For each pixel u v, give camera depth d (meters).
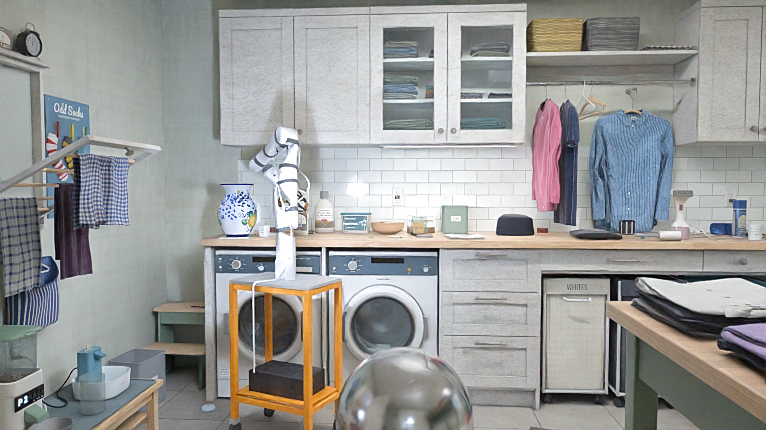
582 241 2.959
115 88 3.159
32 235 2.189
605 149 3.496
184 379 3.558
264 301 2.946
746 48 3.175
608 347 3.082
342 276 3.130
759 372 0.914
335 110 3.351
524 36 3.248
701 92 3.195
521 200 3.610
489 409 3.074
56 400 2.495
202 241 3.098
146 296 3.527
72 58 2.767
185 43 3.721
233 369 2.708
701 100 3.197
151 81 3.584
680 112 3.419
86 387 2.468
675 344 1.090
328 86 3.347
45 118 2.545
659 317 1.272
